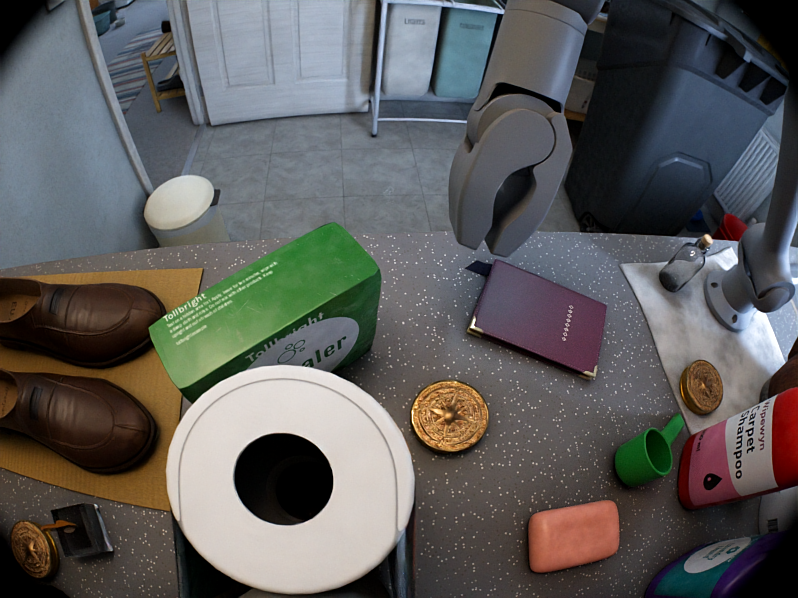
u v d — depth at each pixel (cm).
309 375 18.1
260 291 26.9
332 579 13.6
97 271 42.5
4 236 53.4
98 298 35.7
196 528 14.0
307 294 27.1
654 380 40.7
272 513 23.2
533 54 23.9
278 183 174.9
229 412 16.8
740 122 96.6
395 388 38.7
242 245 45.7
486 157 27.3
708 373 39.5
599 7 21.3
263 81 178.3
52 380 29.9
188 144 187.7
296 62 172.1
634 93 113.9
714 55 77.4
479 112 27.9
